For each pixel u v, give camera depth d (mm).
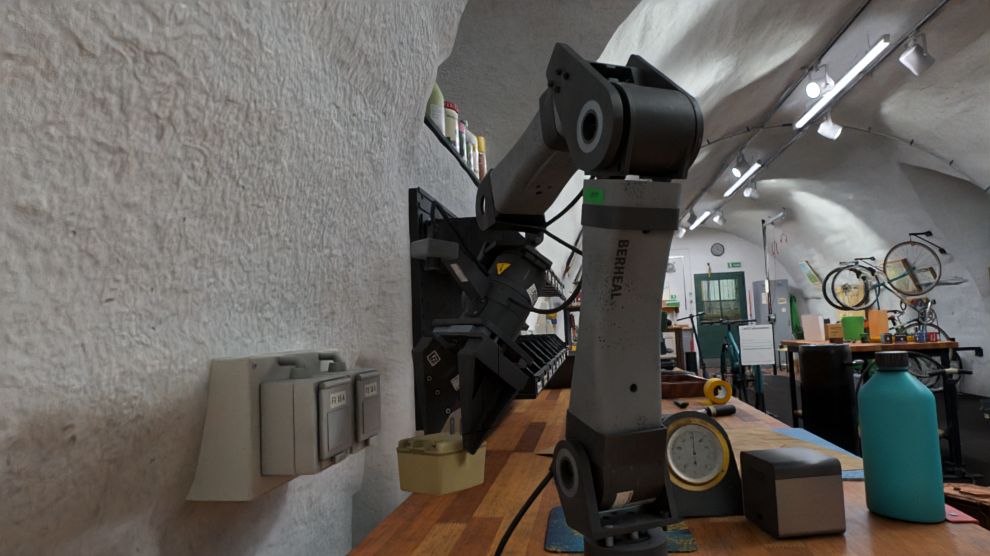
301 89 588
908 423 696
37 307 373
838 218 9168
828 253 10531
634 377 468
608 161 431
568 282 6010
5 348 354
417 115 933
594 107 437
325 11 592
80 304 404
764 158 7808
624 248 449
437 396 643
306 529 771
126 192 420
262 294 627
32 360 371
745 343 6308
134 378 455
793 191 9064
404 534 735
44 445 388
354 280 843
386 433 927
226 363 546
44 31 334
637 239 450
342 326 851
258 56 510
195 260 510
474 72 2252
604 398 458
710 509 750
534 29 2245
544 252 3248
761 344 6277
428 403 636
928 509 683
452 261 620
